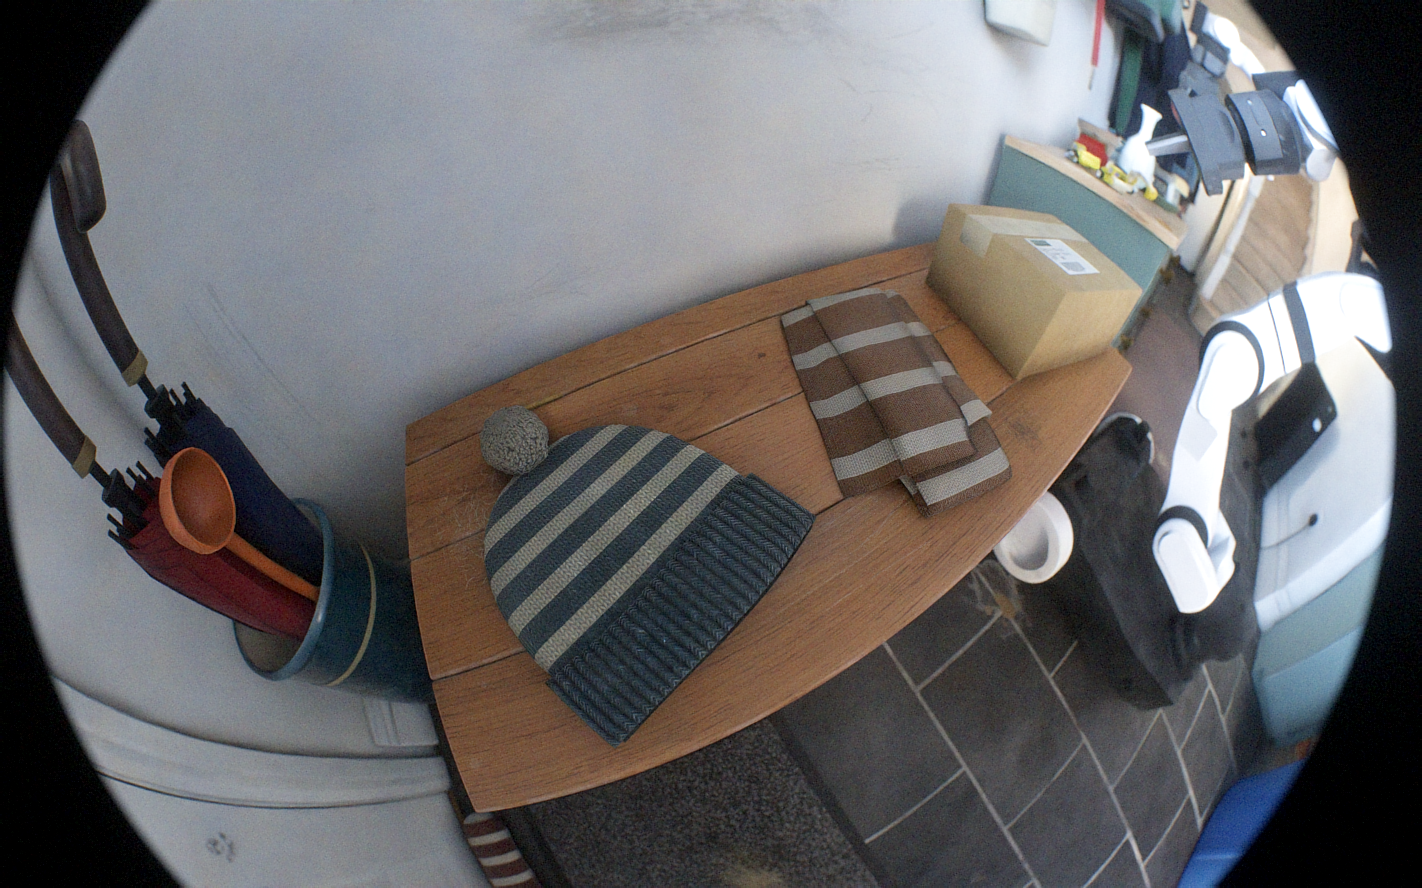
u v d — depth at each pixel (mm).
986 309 391
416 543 296
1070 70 368
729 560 261
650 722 214
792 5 244
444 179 258
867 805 428
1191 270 1759
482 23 171
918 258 537
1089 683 454
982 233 356
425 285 317
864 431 332
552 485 311
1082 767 340
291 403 299
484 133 247
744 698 222
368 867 159
